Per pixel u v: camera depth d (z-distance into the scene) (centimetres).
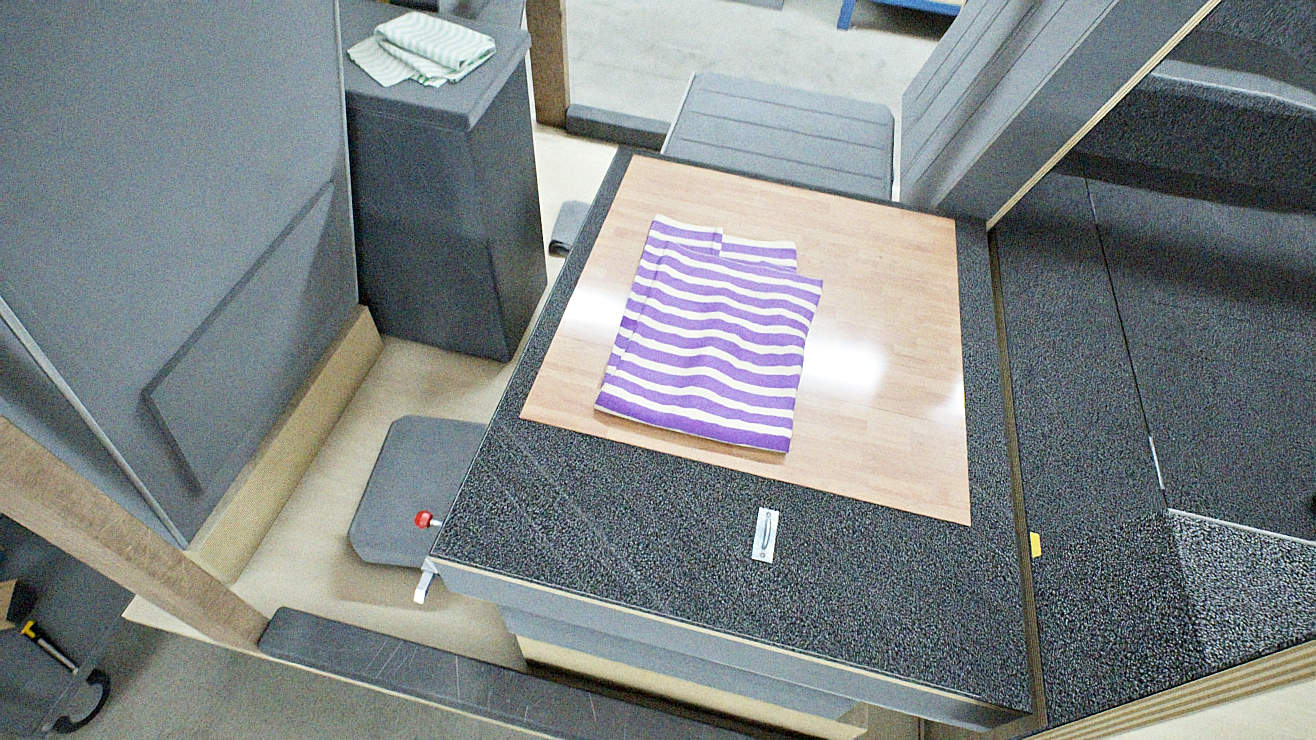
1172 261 112.7
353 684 124.7
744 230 103.9
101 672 117.9
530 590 71.3
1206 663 56.5
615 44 271.0
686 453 79.3
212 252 72.9
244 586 103.4
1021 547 81.5
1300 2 123.0
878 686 69.2
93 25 48.1
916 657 67.3
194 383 77.5
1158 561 64.0
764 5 297.9
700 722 91.3
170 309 69.6
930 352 91.5
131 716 119.2
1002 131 98.8
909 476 79.5
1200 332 103.0
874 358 90.1
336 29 79.5
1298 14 124.4
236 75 65.4
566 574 69.9
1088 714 49.0
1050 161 100.7
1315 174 123.8
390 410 124.1
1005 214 109.2
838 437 82.2
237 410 91.1
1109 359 98.4
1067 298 105.5
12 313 50.6
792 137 139.0
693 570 71.1
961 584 72.2
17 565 120.8
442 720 122.2
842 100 148.9
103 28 49.0
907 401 86.2
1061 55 89.8
